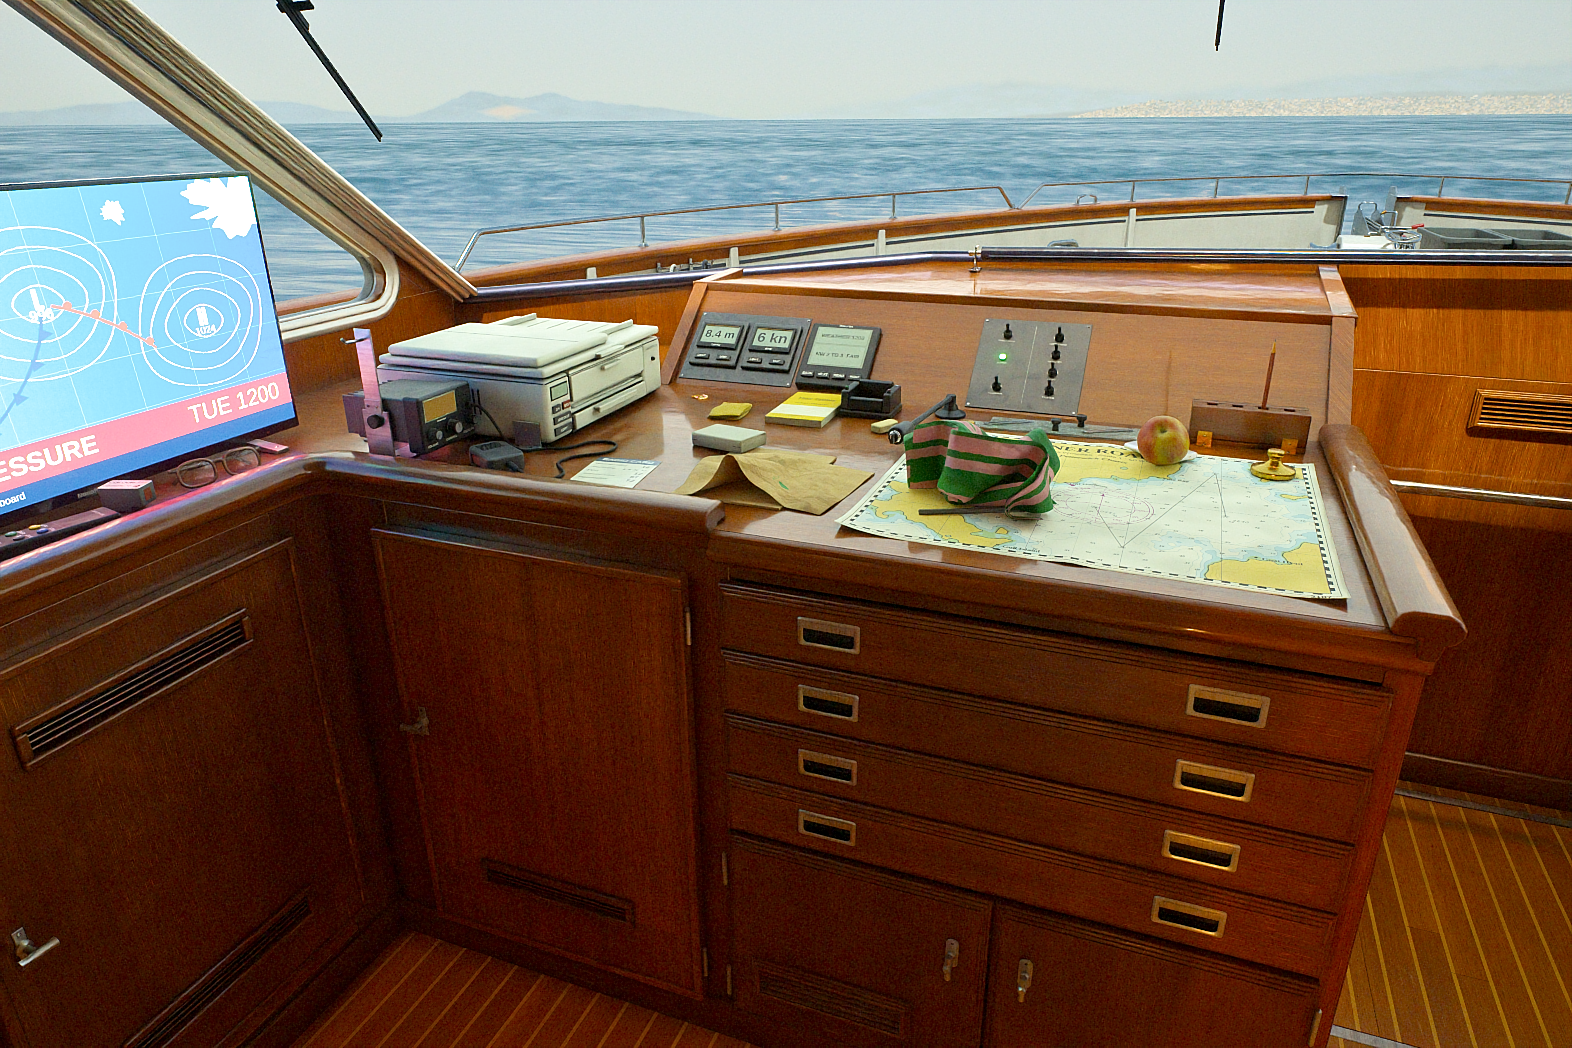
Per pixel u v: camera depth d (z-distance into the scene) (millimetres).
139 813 1290
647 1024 1642
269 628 1447
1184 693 1119
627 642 1388
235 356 1578
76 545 1186
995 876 1301
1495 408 1922
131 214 1393
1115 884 1239
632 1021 1648
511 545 1425
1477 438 1953
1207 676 1104
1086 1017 1328
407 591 1511
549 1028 1636
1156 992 1274
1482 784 2171
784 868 1431
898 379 1890
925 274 2175
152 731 1292
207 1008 1419
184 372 1499
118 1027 1300
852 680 1281
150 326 1440
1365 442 1528
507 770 1570
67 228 1316
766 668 1320
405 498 1469
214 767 1389
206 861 1396
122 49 1546
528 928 1690
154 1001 1346
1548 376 1877
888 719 1276
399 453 1592
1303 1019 1213
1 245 1245
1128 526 1294
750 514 1344
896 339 1936
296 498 1487
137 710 1259
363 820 1713
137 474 1451
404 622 1537
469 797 1626
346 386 2012
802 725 1335
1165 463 1482
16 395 1283
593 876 1585
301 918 1576
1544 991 1691
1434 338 1931
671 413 1810
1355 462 1435
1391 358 1962
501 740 1551
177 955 1371
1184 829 1178
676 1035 1622
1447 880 1938
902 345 1926
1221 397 1706
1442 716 2162
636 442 1648
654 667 1387
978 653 1195
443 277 2222
